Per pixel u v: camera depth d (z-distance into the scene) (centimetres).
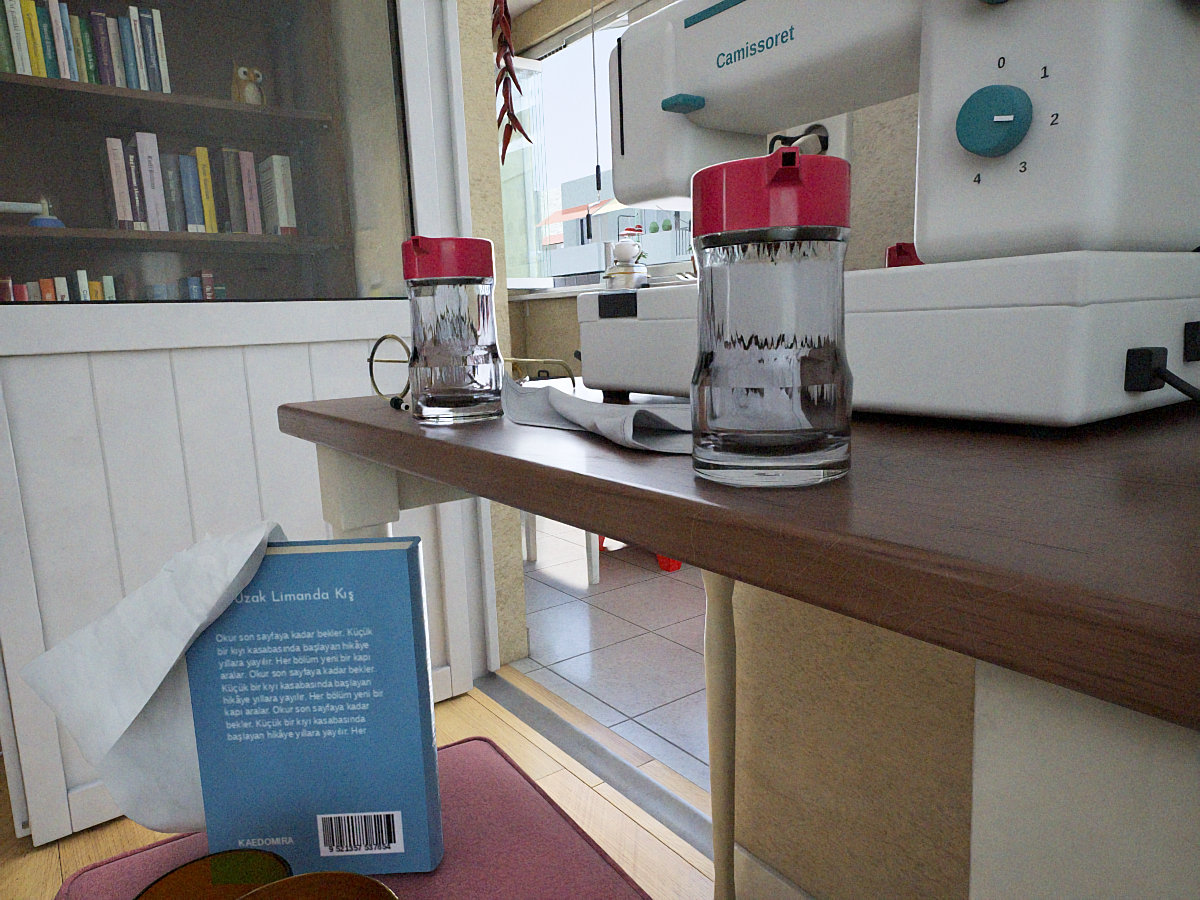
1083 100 36.8
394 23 156.6
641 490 31.2
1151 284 39.3
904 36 44.8
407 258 51.7
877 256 85.3
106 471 135.1
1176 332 41.7
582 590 248.9
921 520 24.9
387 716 51.9
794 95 52.7
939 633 21.4
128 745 52.6
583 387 77.3
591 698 178.3
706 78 56.4
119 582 138.2
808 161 28.2
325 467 71.8
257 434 149.1
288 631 50.9
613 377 63.6
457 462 43.6
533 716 170.1
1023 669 19.8
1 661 132.0
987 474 31.1
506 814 60.0
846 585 23.6
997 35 39.4
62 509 132.1
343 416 60.3
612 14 430.1
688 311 55.8
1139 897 20.5
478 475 41.8
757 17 52.2
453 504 174.0
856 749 96.3
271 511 152.2
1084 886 21.5
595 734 162.9
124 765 52.6
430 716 53.0
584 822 135.0
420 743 52.2
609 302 62.8
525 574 266.8
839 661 96.5
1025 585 19.5
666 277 416.7
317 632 50.9
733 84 54.7
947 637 21.2
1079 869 21.6
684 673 188.7
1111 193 36.9
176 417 140.6
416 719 51.9
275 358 149.6
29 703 131.0
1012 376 38.5
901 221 82.6
